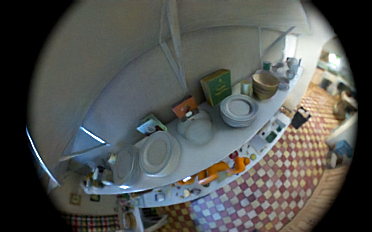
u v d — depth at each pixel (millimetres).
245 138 259
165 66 290
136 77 266
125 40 74
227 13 95
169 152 265
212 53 318
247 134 265
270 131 810
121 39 64
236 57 367
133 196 683
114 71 171
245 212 602
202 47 285
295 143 848
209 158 268
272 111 265
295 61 284
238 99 334
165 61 277
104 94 229
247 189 894
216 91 376
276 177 745
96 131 290
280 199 430
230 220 591
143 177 289
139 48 153
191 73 354
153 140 348
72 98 51
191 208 970
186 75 352
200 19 121
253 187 866
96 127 279
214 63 357
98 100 224
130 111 343
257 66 466
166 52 251
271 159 1013
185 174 255
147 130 374
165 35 155
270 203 493
